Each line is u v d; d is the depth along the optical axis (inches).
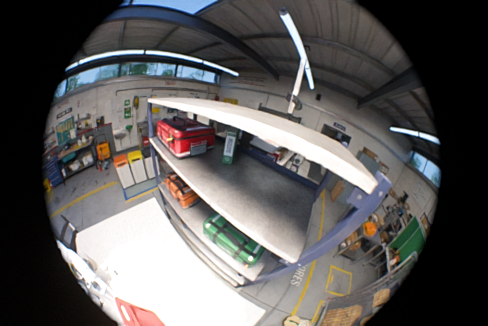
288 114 66.76
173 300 15.40
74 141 40.09
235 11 29.21
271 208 21.72
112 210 52.44
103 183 65.36
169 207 56.43
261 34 52.86
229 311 16.75
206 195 21.23
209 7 23.91
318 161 8.50
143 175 86.57
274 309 30.54
